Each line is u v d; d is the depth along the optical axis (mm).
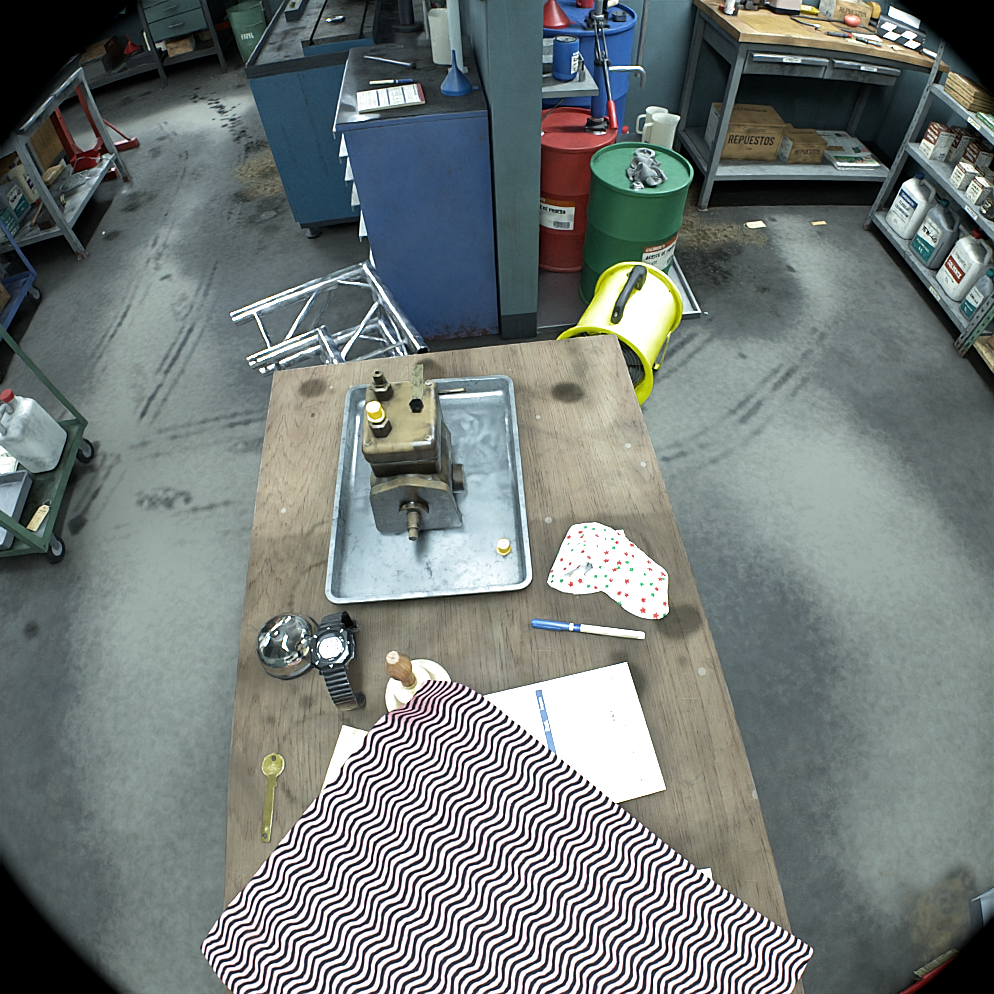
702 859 564
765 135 2603
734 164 2699
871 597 1703
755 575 1751
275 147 2289
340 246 2678
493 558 751
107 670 1607
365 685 667
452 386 888
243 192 3000
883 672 1578
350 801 597
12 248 2579
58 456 1863
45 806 1388
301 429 872
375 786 606
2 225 2206
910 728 1490
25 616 1695
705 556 1788
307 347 1642
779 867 1326
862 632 1645
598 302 1894
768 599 1709
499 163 1672
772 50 2121
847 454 1991
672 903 541
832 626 1658
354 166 1649
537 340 2308
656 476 817
